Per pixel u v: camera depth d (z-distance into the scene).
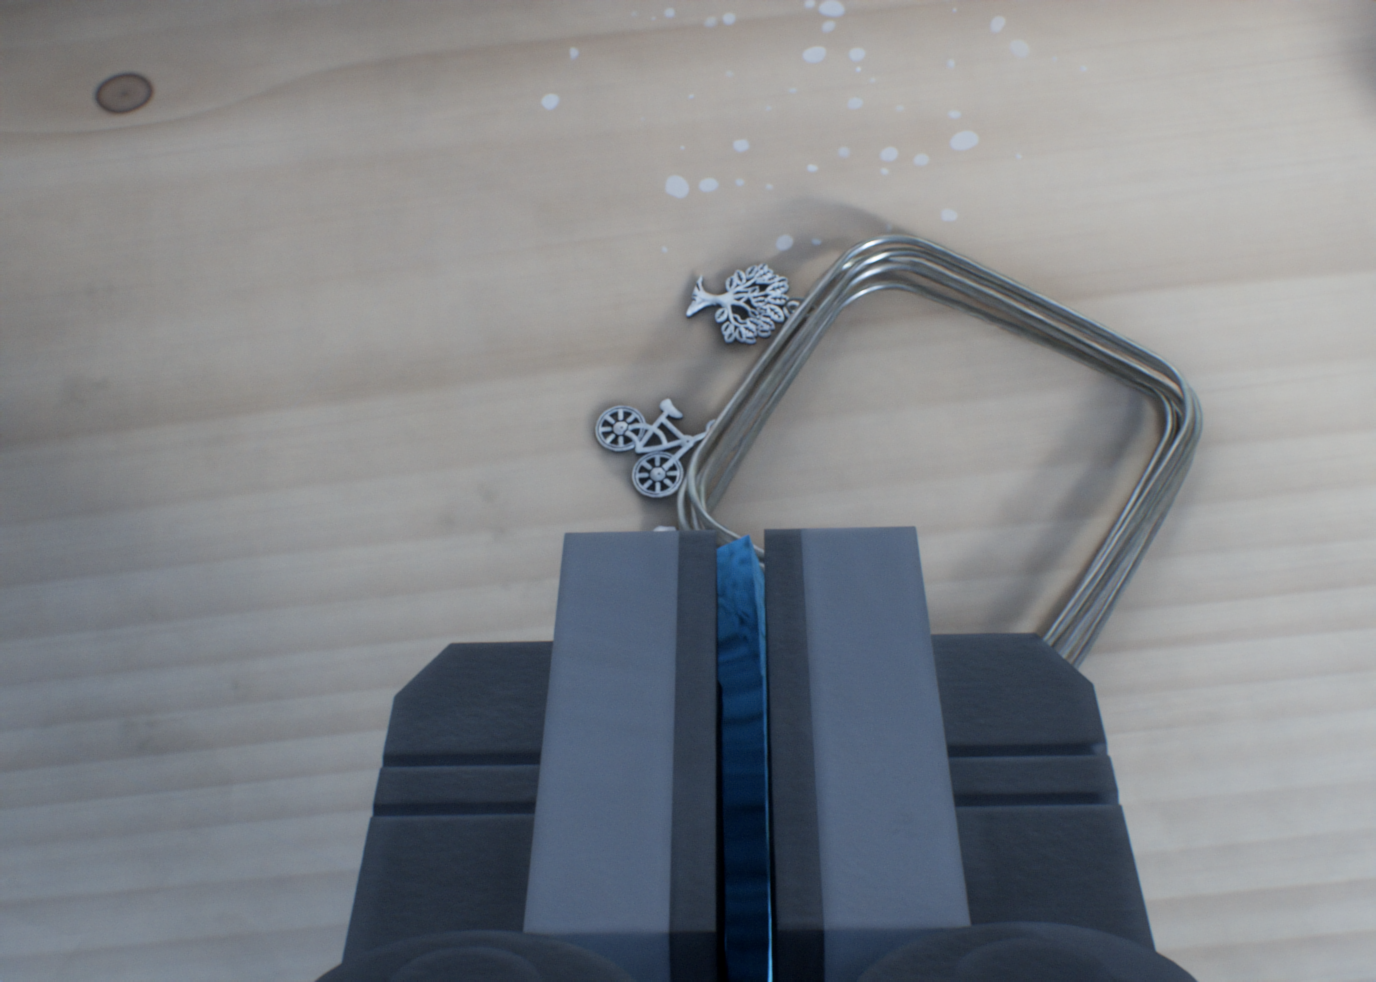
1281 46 0.564
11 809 0.506
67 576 0.526
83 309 0.552
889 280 0.545
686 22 0.574
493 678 0.139
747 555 0.149
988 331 0.538
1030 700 0.136
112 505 0.532
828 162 0.557
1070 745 0.132
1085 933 0.109
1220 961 0.481
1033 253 0.546
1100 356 0.527
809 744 0.124
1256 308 0.537
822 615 0.135
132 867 0.500
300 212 0.559
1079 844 0.125
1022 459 0.526
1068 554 0.517
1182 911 0.485
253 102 0.571
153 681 0.515
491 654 0.141
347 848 0.499
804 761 0.123
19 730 0.513
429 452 0.533
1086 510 0.520
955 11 0.572
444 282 0.550
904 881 0.115
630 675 0.130
